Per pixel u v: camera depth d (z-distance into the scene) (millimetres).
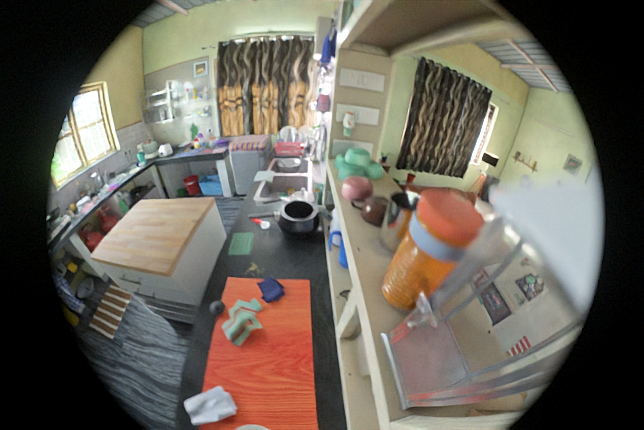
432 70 2132
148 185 2128
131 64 1279
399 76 2345
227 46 1780
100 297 1003
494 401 139
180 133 2546
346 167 750
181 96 2139
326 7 1583
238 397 387
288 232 965
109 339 747
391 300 333
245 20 1577
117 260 585
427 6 210
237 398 383
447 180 3705
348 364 494
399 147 3182
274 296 717
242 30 1682
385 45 578
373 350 264
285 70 2186
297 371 497
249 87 2227
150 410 486
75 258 860
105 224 1305
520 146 2832
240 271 817
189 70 1896
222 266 823
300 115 2673
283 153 2176
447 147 3082
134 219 853
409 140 3039
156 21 1085
